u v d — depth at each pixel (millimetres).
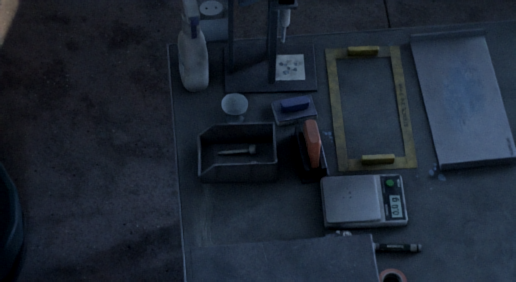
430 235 2665
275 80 2859
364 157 2740
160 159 3809
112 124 3876
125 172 3783
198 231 2666
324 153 2774
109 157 3811
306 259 2190
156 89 3949
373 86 2873
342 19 4105
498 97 2854
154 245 3650
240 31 4075
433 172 2749
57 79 3967
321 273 2175
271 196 2713
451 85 2871
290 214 2690
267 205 2701
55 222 3688
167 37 4060
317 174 2735
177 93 2858
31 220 3692
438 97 2852
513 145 2784
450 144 2784
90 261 3620
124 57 4015
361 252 2198
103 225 3684
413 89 2869
